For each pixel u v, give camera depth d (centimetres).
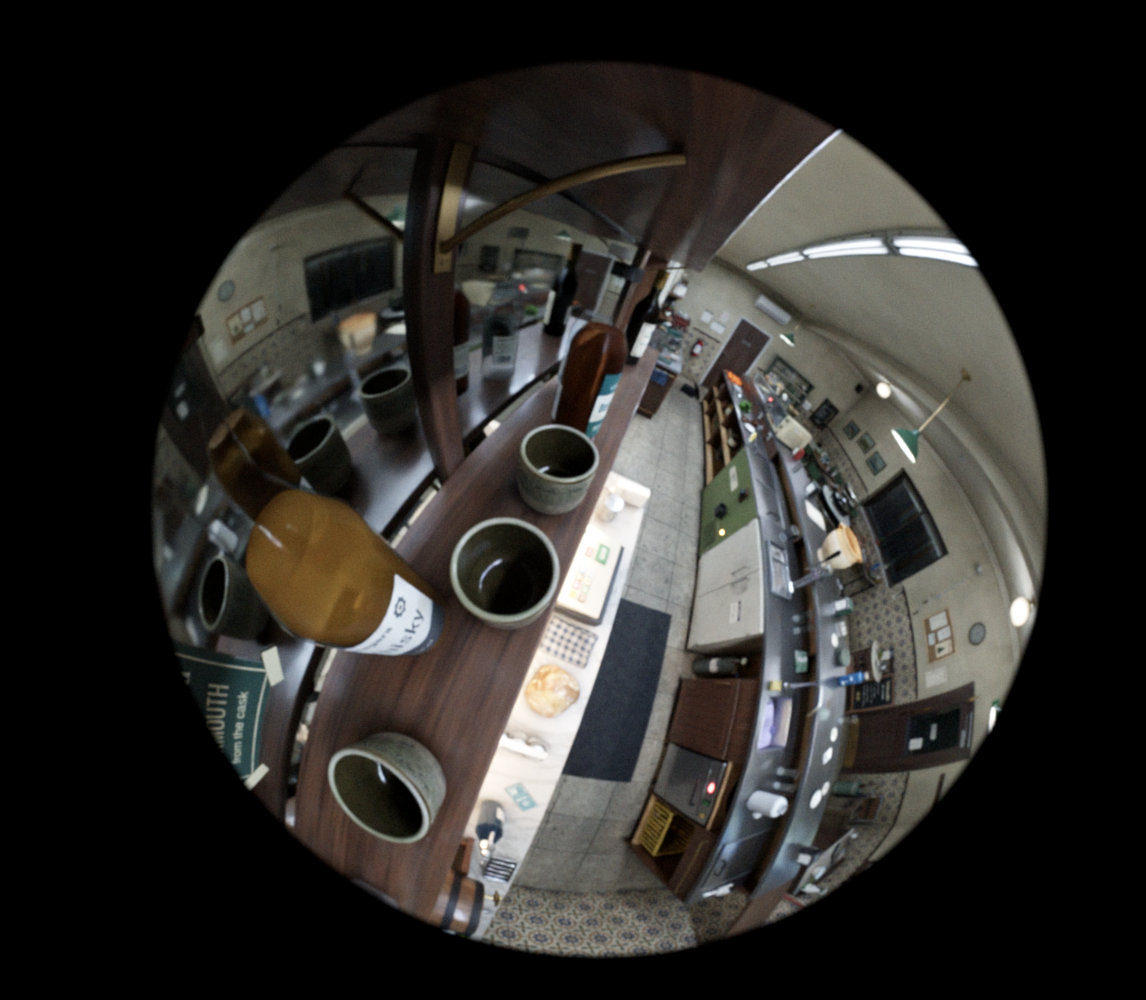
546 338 39.1
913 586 166.9
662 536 245.0
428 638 14.9
